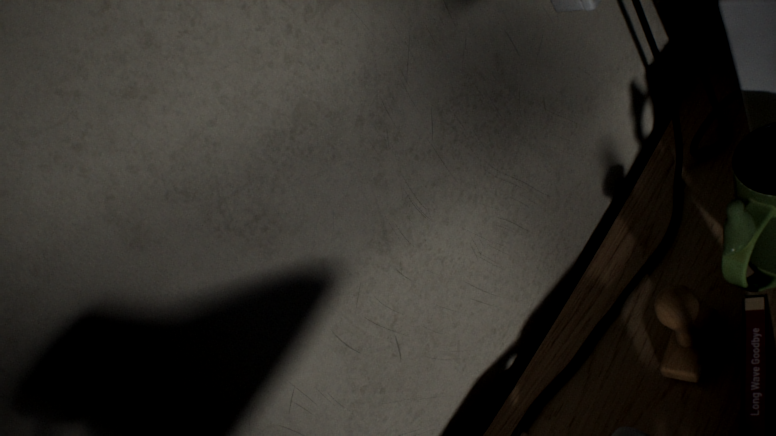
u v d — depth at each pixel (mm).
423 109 436
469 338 508
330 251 405
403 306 454
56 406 305
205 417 365
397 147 426
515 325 546
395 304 449
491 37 468
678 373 431
